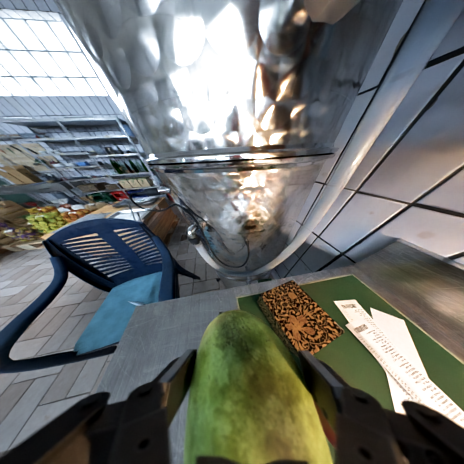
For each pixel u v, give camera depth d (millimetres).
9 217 1651
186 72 110
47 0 1367
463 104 171
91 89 1932
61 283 529
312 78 119
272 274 1127
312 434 53
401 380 180
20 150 2104
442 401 165
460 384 177
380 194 281
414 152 221
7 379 652
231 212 247
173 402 56
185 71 110
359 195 322
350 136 312
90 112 2045
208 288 1041
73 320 882
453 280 205
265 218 269
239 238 322
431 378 182
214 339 78
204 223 300
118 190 2670
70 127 2122
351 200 344
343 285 314
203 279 1120
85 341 497
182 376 65
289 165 183
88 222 560
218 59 103
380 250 294
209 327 90
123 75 127
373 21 109
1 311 967
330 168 381
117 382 198
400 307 267
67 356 452
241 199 220
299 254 669
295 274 767
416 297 253
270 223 289
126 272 735
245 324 86
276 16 90
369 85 256
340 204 378
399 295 279
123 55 114
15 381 644
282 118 137
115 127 2232
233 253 396
